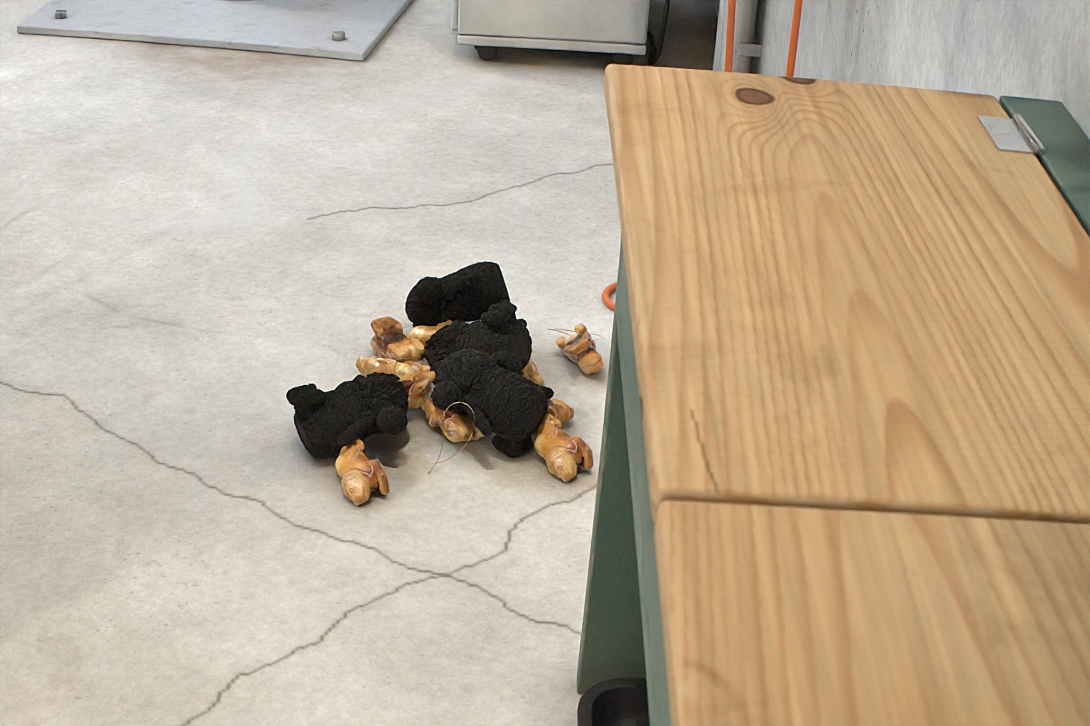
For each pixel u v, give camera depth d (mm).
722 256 744
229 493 1401
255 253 1778
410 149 2026
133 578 1301
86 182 1930
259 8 2446
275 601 1281
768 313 699
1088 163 862
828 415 631
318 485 1414
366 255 1778
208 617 1263
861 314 702
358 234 1821
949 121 902
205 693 1191
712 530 567
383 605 1280
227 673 1210
